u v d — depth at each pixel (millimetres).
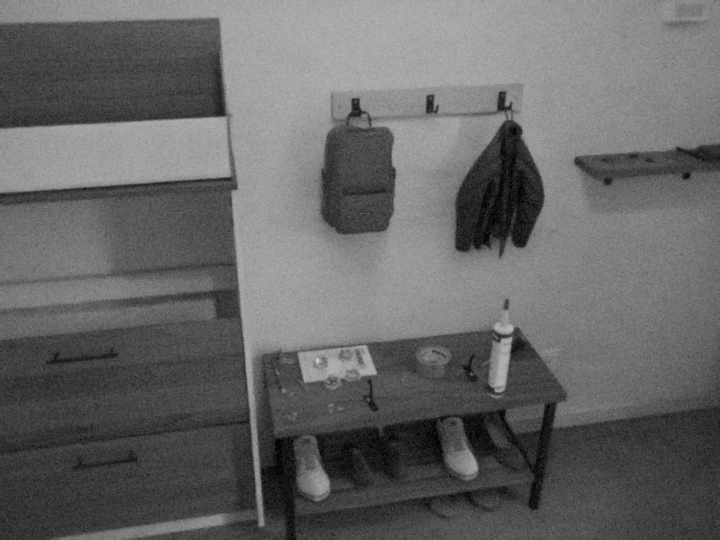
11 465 1837
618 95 1971
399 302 2149
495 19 1802
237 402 1887
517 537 2092
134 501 1975
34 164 1497
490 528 2121
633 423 2550
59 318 1949
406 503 2205
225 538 2080
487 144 1961
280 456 2215
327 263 2036
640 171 1949
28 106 1611
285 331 2116
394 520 2145
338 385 1969
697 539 2091
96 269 1904
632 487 2273
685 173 2131
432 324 2213
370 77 1808
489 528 2121
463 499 2222
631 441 2466
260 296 2043
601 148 2039
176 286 1938
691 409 2616
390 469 2108
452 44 1810
